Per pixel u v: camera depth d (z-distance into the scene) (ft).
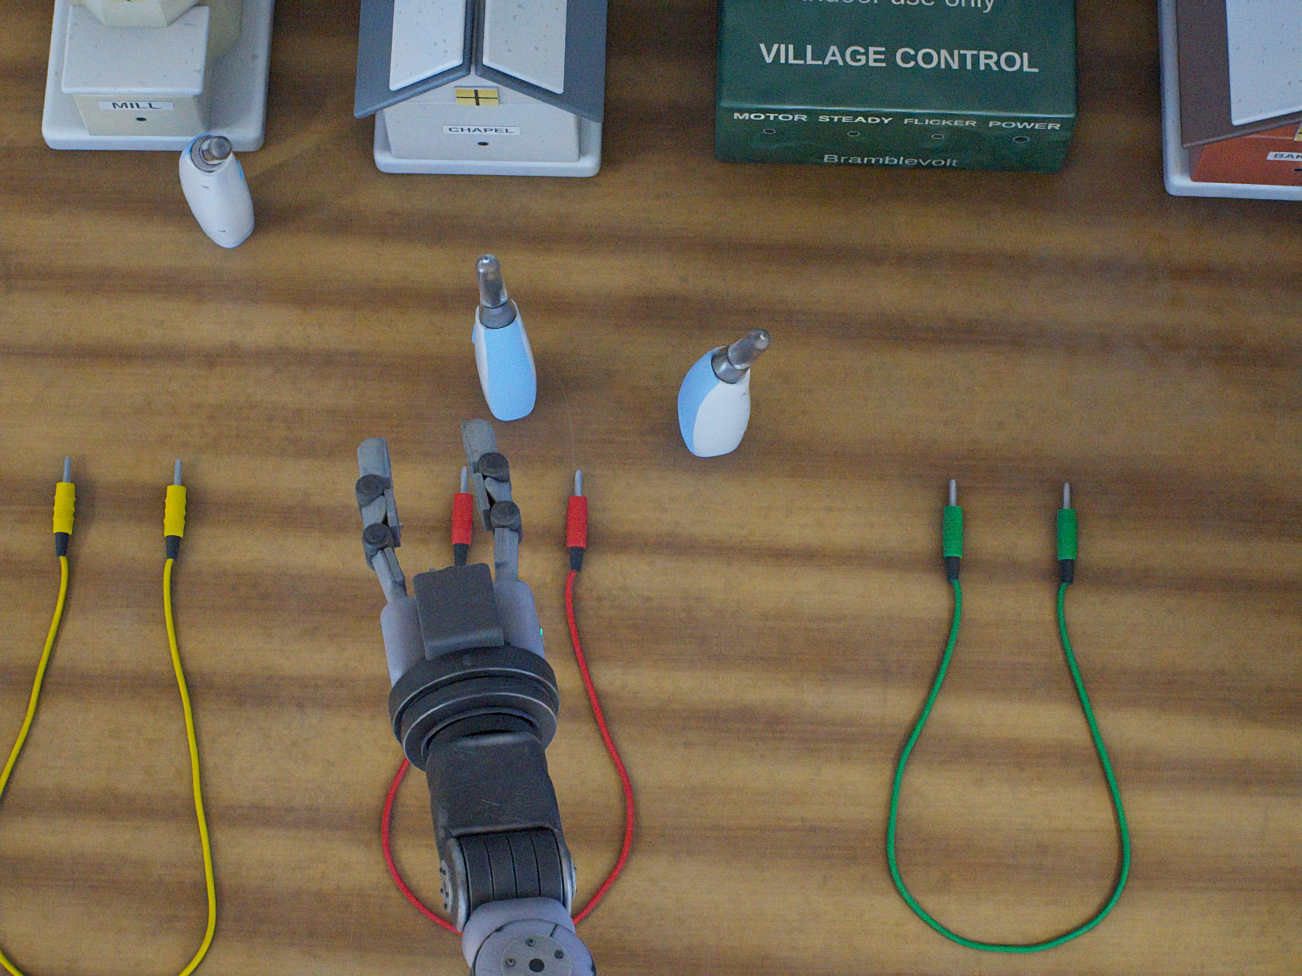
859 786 4.883
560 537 4.992
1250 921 4.820
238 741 4.907
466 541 4.965
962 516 4.997
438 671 4.266
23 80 5.210
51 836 4.868
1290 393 5.049
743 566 4.978
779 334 5.080
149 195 5.152
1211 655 4.934
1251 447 5.025
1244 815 4.865
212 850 4.861
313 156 5.168
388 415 5.048
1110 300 5.093
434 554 4.986
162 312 5.097
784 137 5.037
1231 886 4.835
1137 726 4.904
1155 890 4.835
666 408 5.048
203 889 4.845
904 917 4.827
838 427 5.038
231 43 5.132
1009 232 5.125
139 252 5.125
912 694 4.921
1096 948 4.811
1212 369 5.060
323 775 4.892
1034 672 4.929
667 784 4.886
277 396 5.058
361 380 5.064
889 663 4.935
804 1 4.969
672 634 4.949
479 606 4.283
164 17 4.916
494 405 4.949
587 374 5.064
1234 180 5.049
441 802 4.220
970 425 5.037
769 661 4.937
